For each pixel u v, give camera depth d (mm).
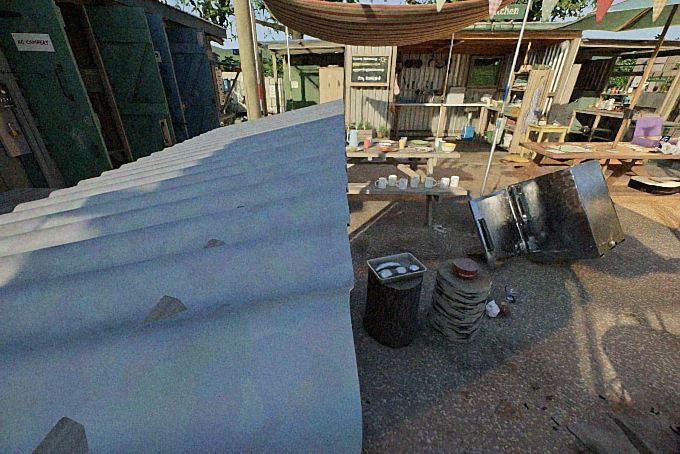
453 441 1367
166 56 2890
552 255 2550
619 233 2501
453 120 8356
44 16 1782
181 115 3122
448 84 7933
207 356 127
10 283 279
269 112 9210
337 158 393
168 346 133
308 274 182
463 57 7659
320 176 329
